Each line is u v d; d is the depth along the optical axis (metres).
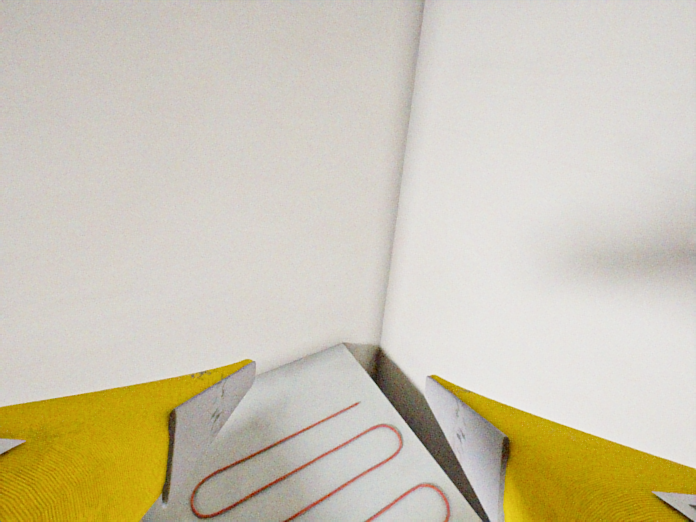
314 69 0.396
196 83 0.344
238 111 0.376
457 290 0.496
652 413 0.312
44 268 0.354
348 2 0.380
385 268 0.633
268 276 0.505
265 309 0.532
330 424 0.517
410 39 0.440
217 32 0.333
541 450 0.055
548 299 0.375
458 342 0.521
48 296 0.368
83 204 0.344
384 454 0.481
